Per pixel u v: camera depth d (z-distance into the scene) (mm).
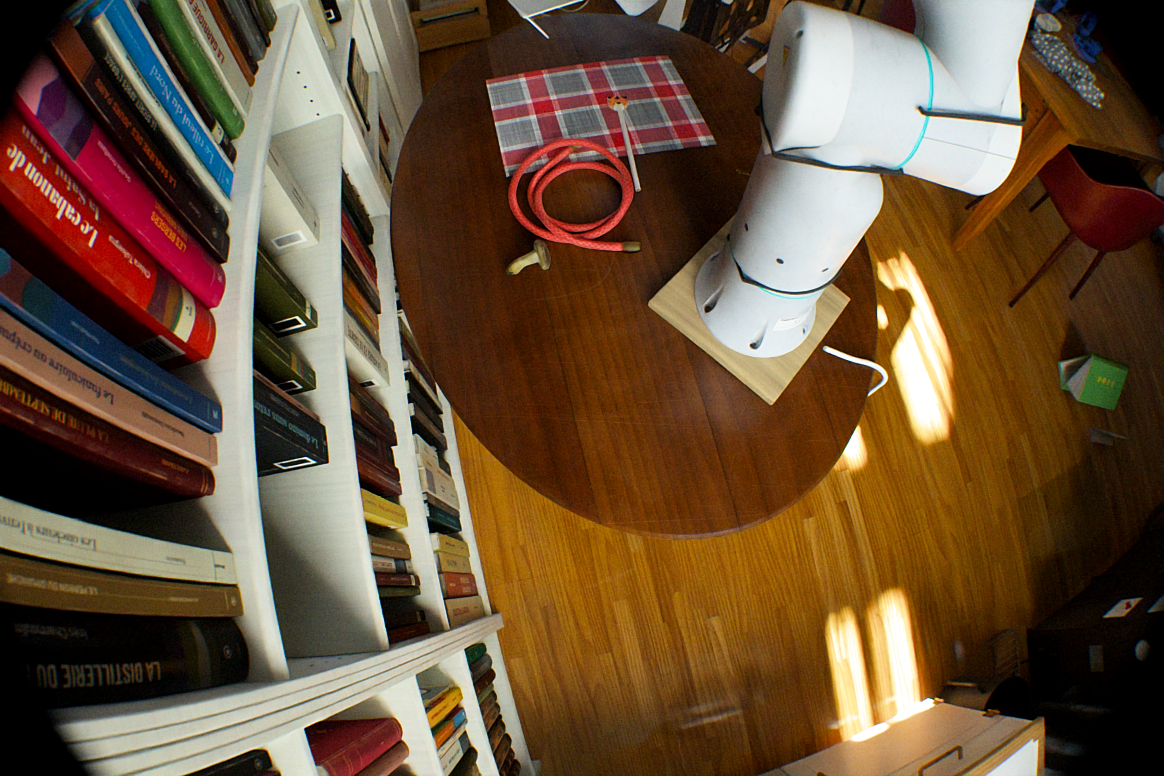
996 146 313
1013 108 296
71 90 188
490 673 1083
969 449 1407
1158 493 1303
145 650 202
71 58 178
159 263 320
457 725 728
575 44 903
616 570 1322
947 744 809
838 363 690
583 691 1218
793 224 465
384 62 1124
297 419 525
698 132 821
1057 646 999
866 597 1277
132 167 270
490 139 818
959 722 876
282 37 524
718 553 1333
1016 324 1551
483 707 958
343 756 387
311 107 744
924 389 1473
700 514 628
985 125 306
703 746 1158
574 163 785
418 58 1822
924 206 1709
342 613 530
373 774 420
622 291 724
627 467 647
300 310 599
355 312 834
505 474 1405
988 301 1579
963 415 1443
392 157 1258
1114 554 1245
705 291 684
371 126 1050
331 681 364
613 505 632
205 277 368
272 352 512
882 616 1256
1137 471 1344
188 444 316
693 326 692
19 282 159
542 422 666
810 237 468
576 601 1297
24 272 163
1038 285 1610
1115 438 1395
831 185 401
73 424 203
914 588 1277
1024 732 657
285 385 586
